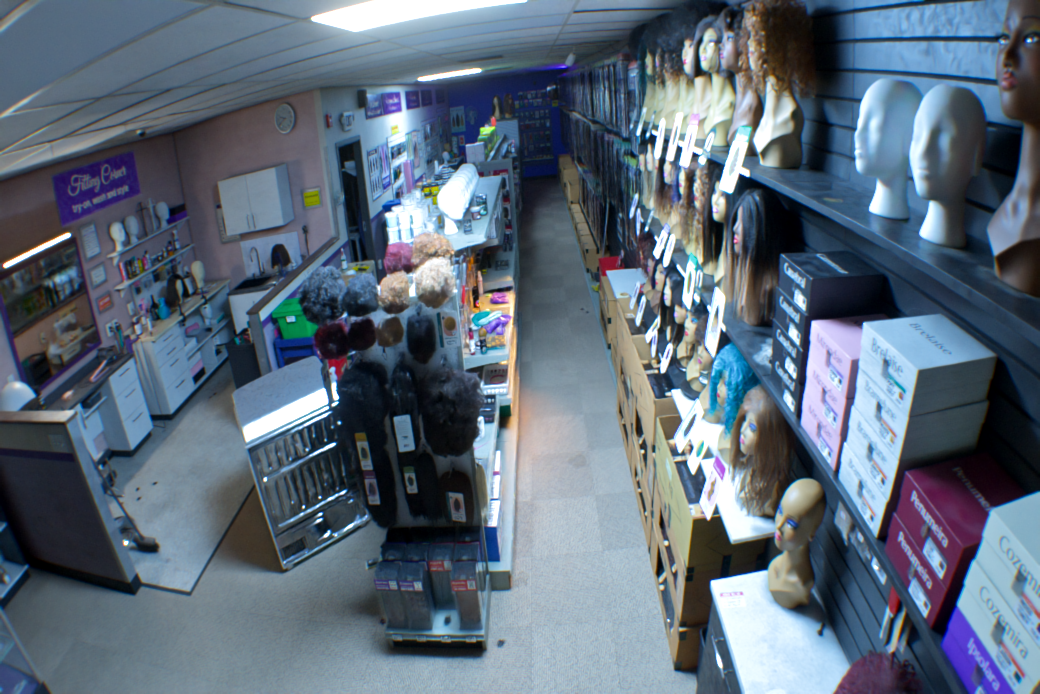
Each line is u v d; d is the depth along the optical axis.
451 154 14.026
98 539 2.813
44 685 1.893
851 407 1.089
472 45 4.171
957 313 0.921
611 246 7.142
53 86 1.282
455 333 2.431
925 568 0.749
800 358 1.322
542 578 3.063
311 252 6.268
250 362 4.448
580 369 5.276
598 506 3.553
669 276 3.067
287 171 5.945
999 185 0.750
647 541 3.149
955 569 0.661
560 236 9.689
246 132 5.794
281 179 5.792
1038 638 0.452
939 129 0.735
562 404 4.754
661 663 2.438
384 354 2.515
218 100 3.884
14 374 3.267
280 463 3.069
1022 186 0.570
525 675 2.497
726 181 1.745
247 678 2.487
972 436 0.838
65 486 2.685
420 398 2.482
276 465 3.044
